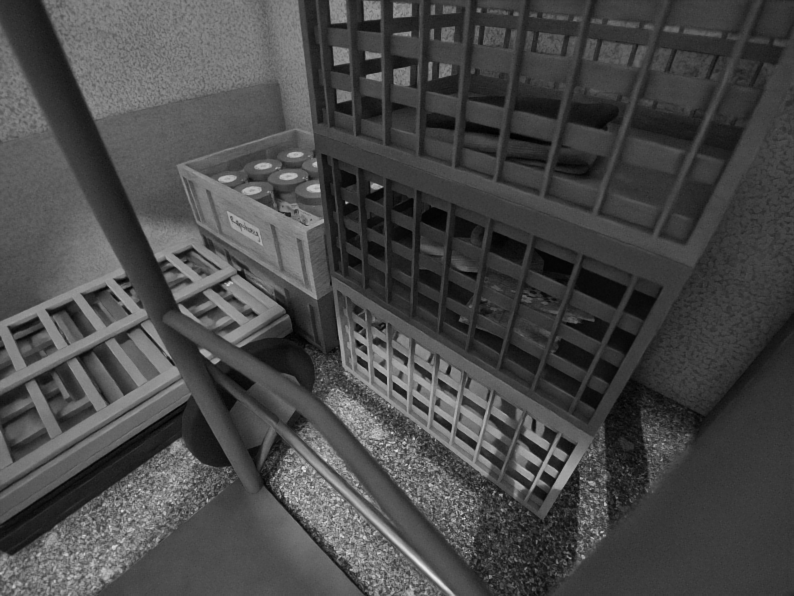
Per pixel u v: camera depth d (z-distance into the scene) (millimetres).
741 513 52
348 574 488
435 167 367
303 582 473
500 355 429
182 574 477
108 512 537
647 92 237
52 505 505
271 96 984
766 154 454
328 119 434
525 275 362
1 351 661
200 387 397
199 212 824
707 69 453
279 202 808
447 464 601
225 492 555
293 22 851
